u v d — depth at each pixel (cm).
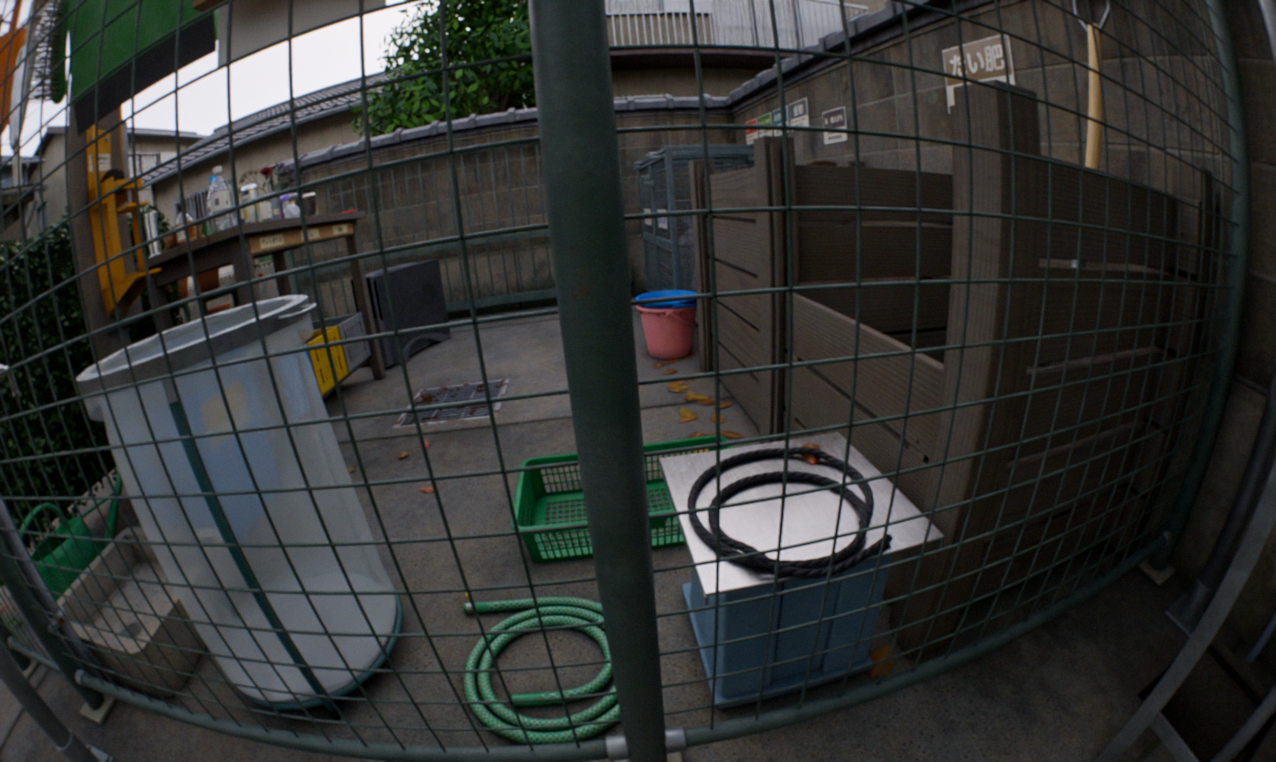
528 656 75.8
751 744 57.0
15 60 17.4
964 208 46.6
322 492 129.4
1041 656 56.6
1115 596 60.7
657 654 43.4
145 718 49.3
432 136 297.2
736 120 310.5
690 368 202.0
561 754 49.3
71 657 41.5
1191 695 40.9
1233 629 37.4
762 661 60.7
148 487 89.1
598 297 30.1
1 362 60.1
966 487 52.8
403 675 71.0
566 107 26.0
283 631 40.0
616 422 33.2
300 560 99.6
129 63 25.6
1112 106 61.9
